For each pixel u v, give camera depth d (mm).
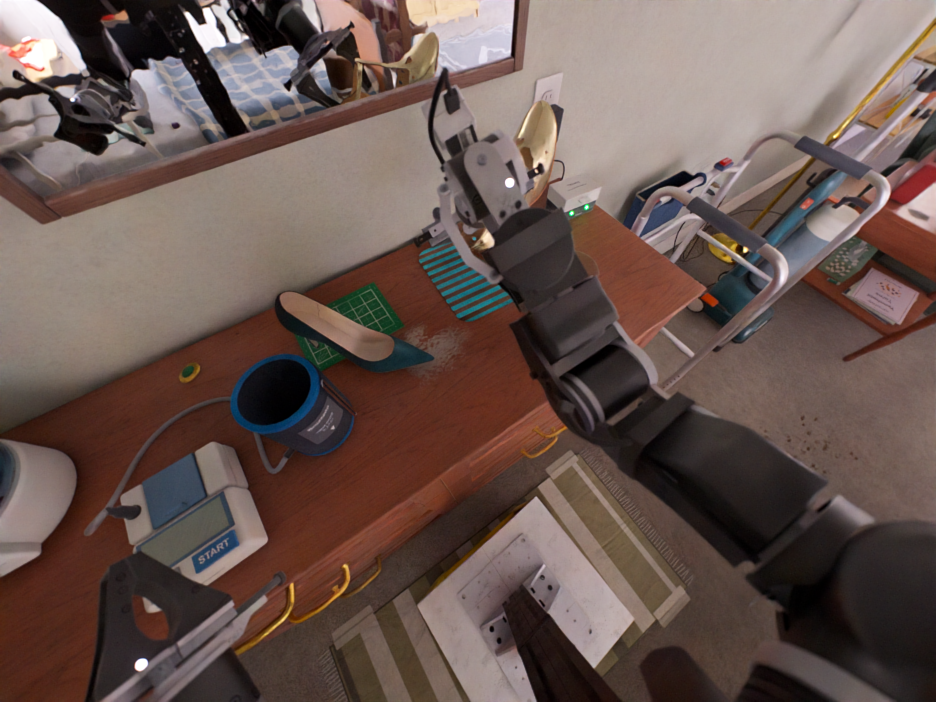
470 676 654
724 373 1517
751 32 887
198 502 420
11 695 363
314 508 461
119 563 245
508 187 251
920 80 2351
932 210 1187
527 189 395
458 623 695
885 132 973
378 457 496
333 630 1056
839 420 1407
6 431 512
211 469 437
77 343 501
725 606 1089
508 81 593
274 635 893
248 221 516
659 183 1135
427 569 1140
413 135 566
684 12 705
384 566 1143
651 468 226
